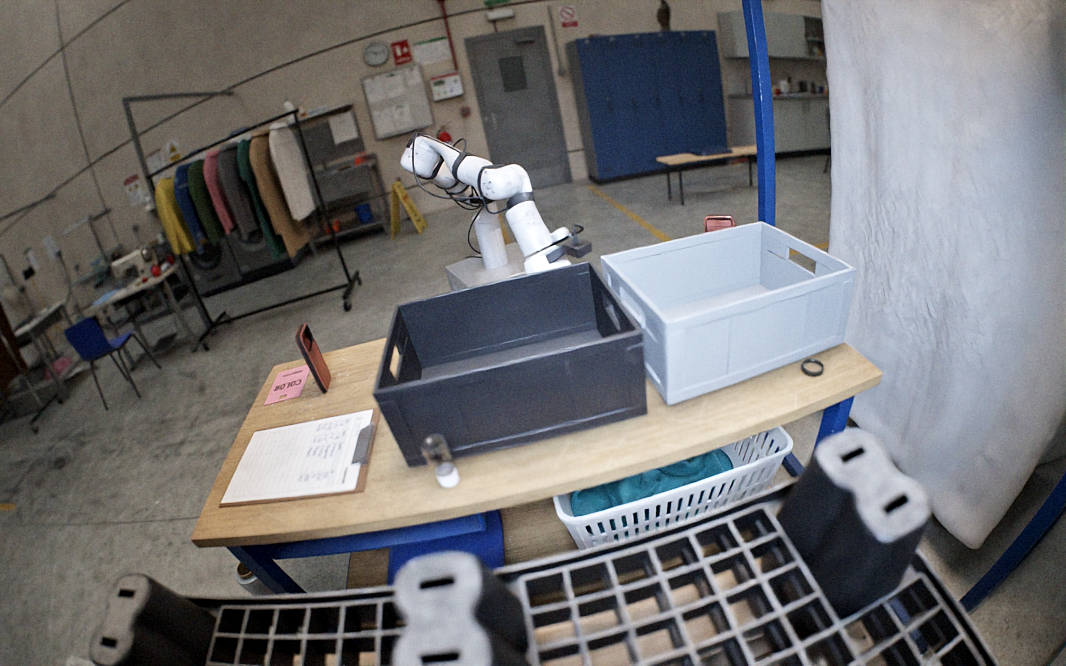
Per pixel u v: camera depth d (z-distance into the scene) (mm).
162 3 3465
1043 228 465
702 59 4585
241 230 2896
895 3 578
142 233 4865
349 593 485
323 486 698
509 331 942
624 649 522
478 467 694
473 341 942
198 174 2730
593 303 937
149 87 3972
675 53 4524
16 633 852
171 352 3466
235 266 4631
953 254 699
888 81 707
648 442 672
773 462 890
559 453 690
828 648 339
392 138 5031
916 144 705
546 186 5624
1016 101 409
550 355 634
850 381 670
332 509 655
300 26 4135
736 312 660
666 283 953
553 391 671
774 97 4785
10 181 3767
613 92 4689
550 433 706
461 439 693
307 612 462
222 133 4544
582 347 635
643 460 644
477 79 4843
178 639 368
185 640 376
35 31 2846
